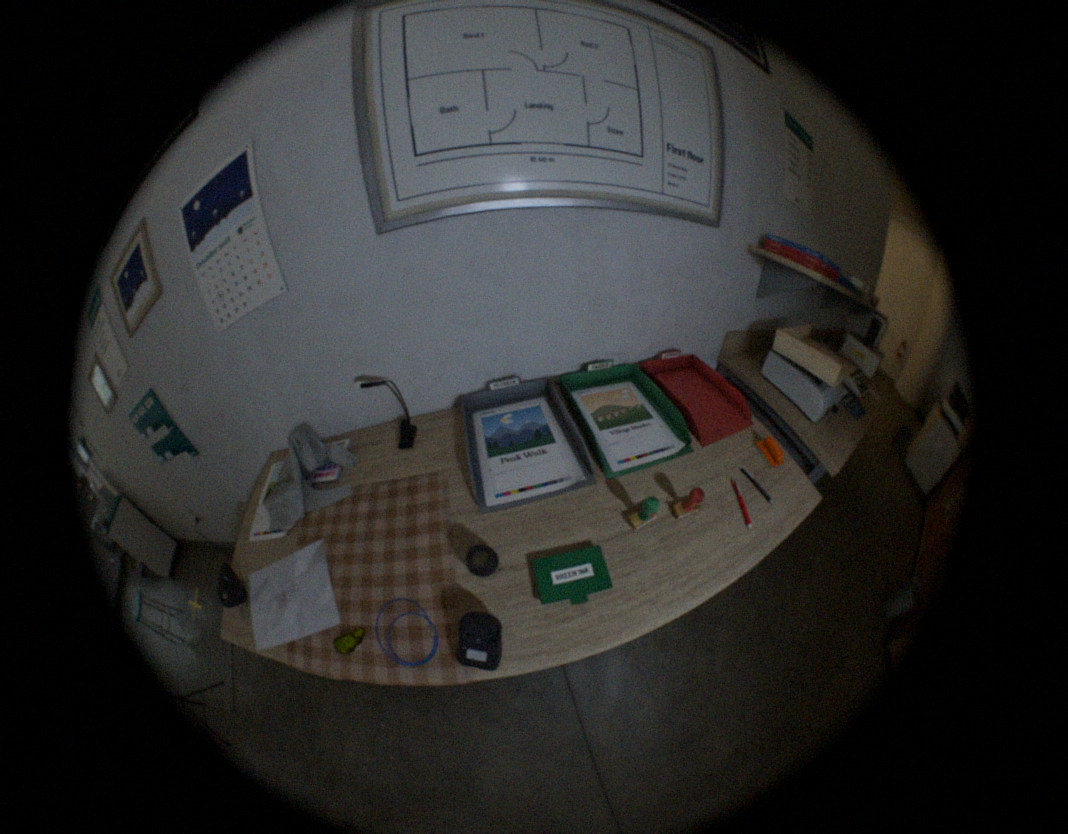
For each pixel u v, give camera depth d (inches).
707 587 12.97
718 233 20.49
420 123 10.19
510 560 16.68
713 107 8.69
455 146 12.34
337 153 9.85
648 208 17.90
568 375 29.05
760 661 21.29
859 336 29.76
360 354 22.61
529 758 17.86
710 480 19.31
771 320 31.56
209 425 20.09
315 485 22.10
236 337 15.99
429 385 27.21
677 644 30.38
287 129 5.94
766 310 29.79
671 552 15.54
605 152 14.10
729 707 16.81
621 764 14.44
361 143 9.76
